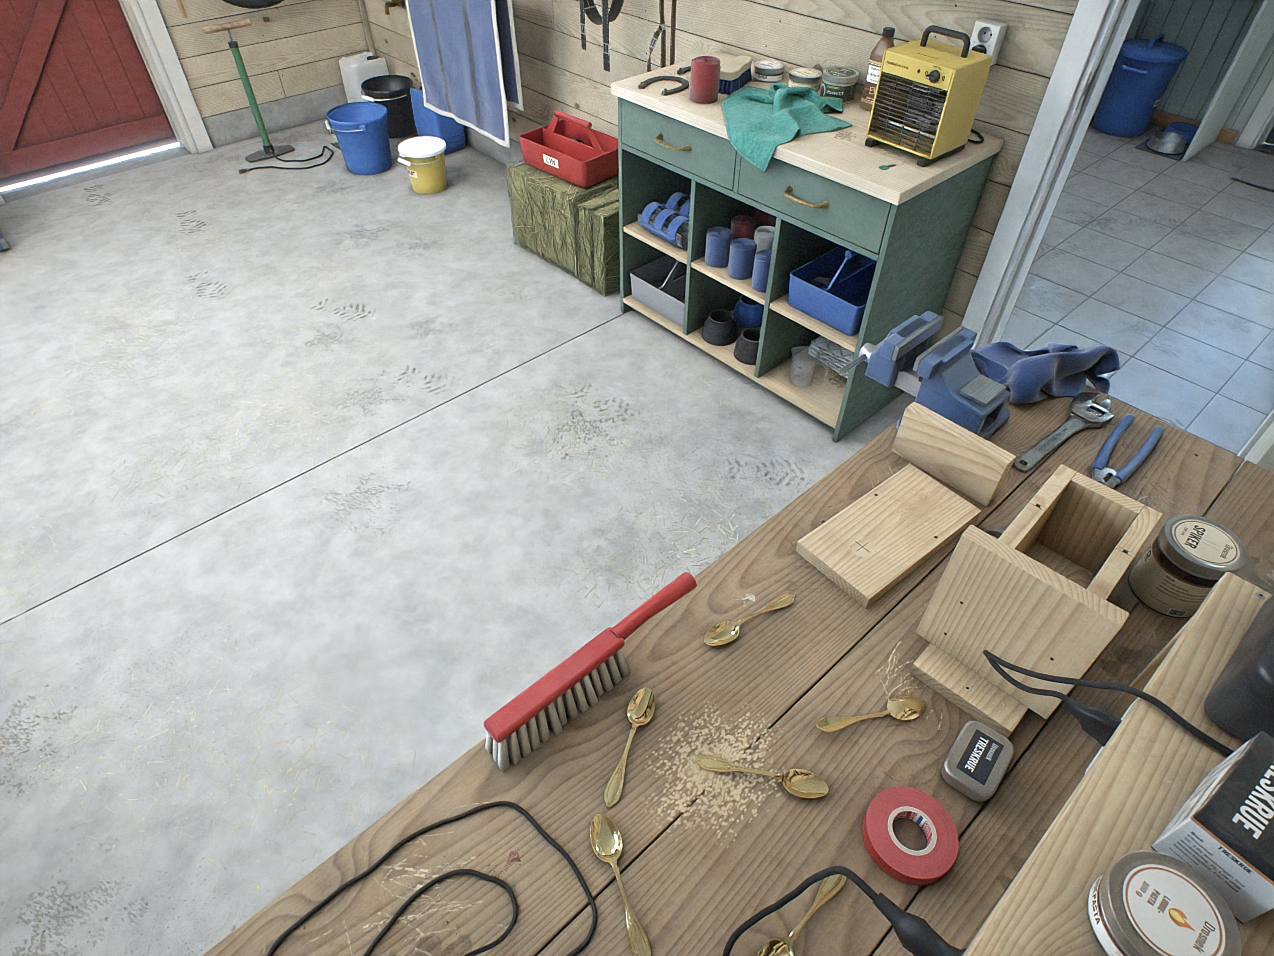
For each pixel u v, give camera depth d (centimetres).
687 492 234.1
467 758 80.8
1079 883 50.0
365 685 186.9
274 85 425.3
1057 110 197.8
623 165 262.9
